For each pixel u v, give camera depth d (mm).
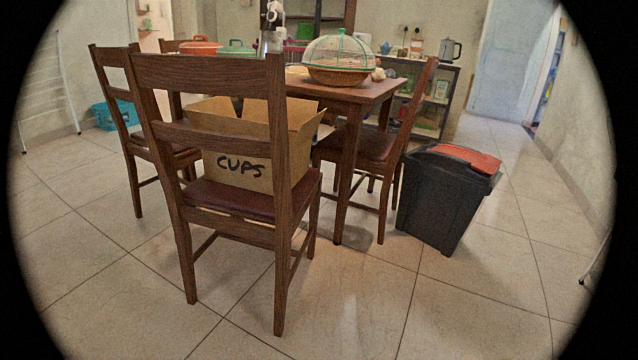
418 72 2798
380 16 2736
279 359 831
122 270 1083
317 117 813
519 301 1061
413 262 1262
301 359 836
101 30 2401
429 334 932
